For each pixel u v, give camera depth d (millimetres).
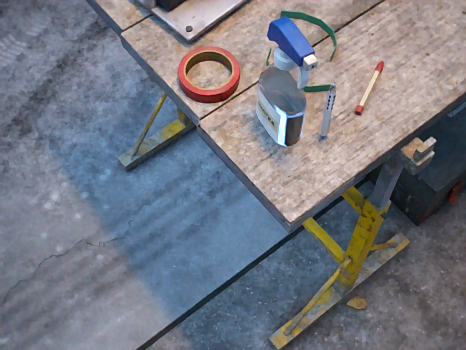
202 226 1833
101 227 1831
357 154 1035
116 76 2080
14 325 1698
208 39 1146
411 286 1750
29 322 1702
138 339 1681
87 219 1842
